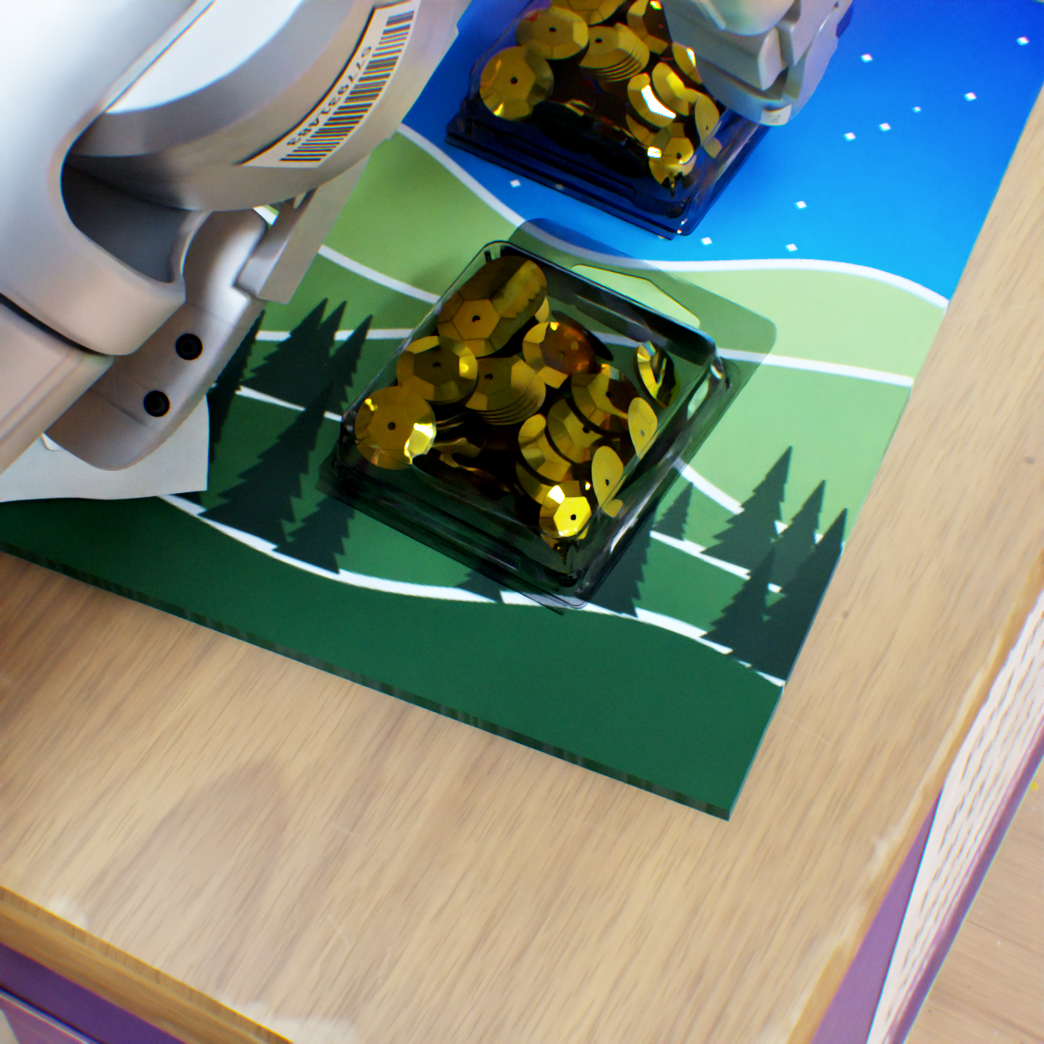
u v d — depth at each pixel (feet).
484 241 1.547
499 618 1.378
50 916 1.292
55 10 0.750
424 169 1.585
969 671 1.371
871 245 1.542
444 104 1.620
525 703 1.345
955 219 1.554
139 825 1.316
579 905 1.286
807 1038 1.301
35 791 1.330
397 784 1.330
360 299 1.520
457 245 1.545
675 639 1.368
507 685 1.352
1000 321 1.521
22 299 0.788
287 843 1.309
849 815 1.316
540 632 1.372
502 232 1.552
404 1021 1.248
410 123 1.610
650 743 1.329
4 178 0.764
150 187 0.850
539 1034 1.243
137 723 1.354
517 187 1.575
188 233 0.913
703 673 1.355
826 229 1.550
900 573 1.409
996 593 1.400
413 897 1.289
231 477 1.439
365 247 1.545
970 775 2.744
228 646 1.384
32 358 0.810
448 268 1.534
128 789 1.330
